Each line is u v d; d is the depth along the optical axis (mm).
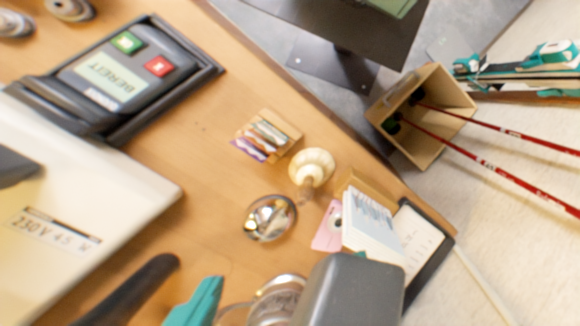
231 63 387
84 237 294
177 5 357
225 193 393
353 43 488
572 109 657
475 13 1686
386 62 518
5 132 265
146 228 355
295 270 443
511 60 1215
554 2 1445
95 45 305
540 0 1684
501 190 610
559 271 394
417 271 545
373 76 1394
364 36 496
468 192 688
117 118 308
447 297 492
